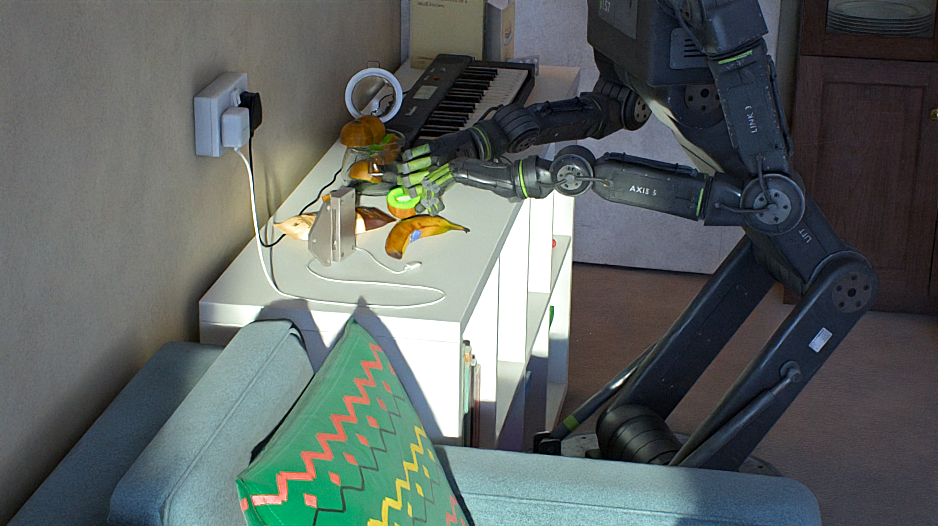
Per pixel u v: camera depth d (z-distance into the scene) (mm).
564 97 3545
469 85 3396
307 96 3075
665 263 4732
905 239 4399
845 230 4410
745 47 2504
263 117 2813
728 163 2756
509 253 3159
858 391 4060
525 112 2875
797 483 2341
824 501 3560
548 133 2924
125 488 1794
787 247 2836
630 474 2343
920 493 3600
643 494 2296
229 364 2074
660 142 4634
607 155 2624
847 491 3602
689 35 2518
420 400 2487
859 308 2866
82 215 2084
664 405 3131
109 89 2139
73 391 2099
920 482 3645
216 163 2586
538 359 3605
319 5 3109
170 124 2371
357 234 2765
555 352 3977
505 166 2652
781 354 2855
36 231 1954
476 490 2317
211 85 2514
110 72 2138
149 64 2272
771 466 3148
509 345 3220
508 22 3657
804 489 2333
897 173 4339
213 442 1913
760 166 2549
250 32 2706
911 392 4060
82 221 2086
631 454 2978
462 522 2153
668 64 2629
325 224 2601
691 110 2689
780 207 2557
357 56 3430
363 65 3487
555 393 3948
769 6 4441
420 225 2735
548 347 3603
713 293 3081
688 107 2686
